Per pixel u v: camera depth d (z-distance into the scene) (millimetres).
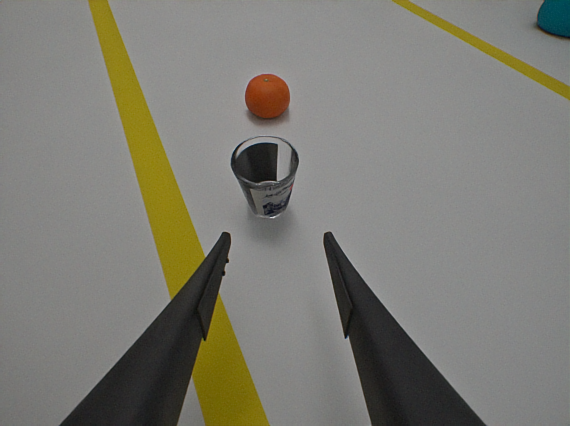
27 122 264
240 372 149
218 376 148
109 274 179
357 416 139
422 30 403
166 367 64
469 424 52
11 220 201
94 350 154
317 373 150
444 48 372
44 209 207
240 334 160
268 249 192
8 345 154
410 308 171
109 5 429
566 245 200
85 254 187
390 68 339
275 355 154
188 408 140
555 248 198
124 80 309
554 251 197
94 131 259
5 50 342
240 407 140
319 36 384
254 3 447
